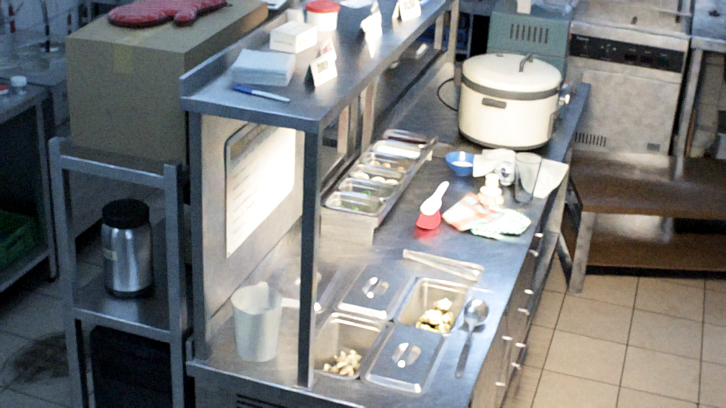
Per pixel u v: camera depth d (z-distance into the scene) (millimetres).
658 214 4311
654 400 3806
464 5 5487
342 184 3066
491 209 3149
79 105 2260
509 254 2912
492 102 3489
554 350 4084
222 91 2114
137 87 2192
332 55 2327
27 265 4117
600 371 3965
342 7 2749
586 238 4365
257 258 2607
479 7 5464
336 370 2466
